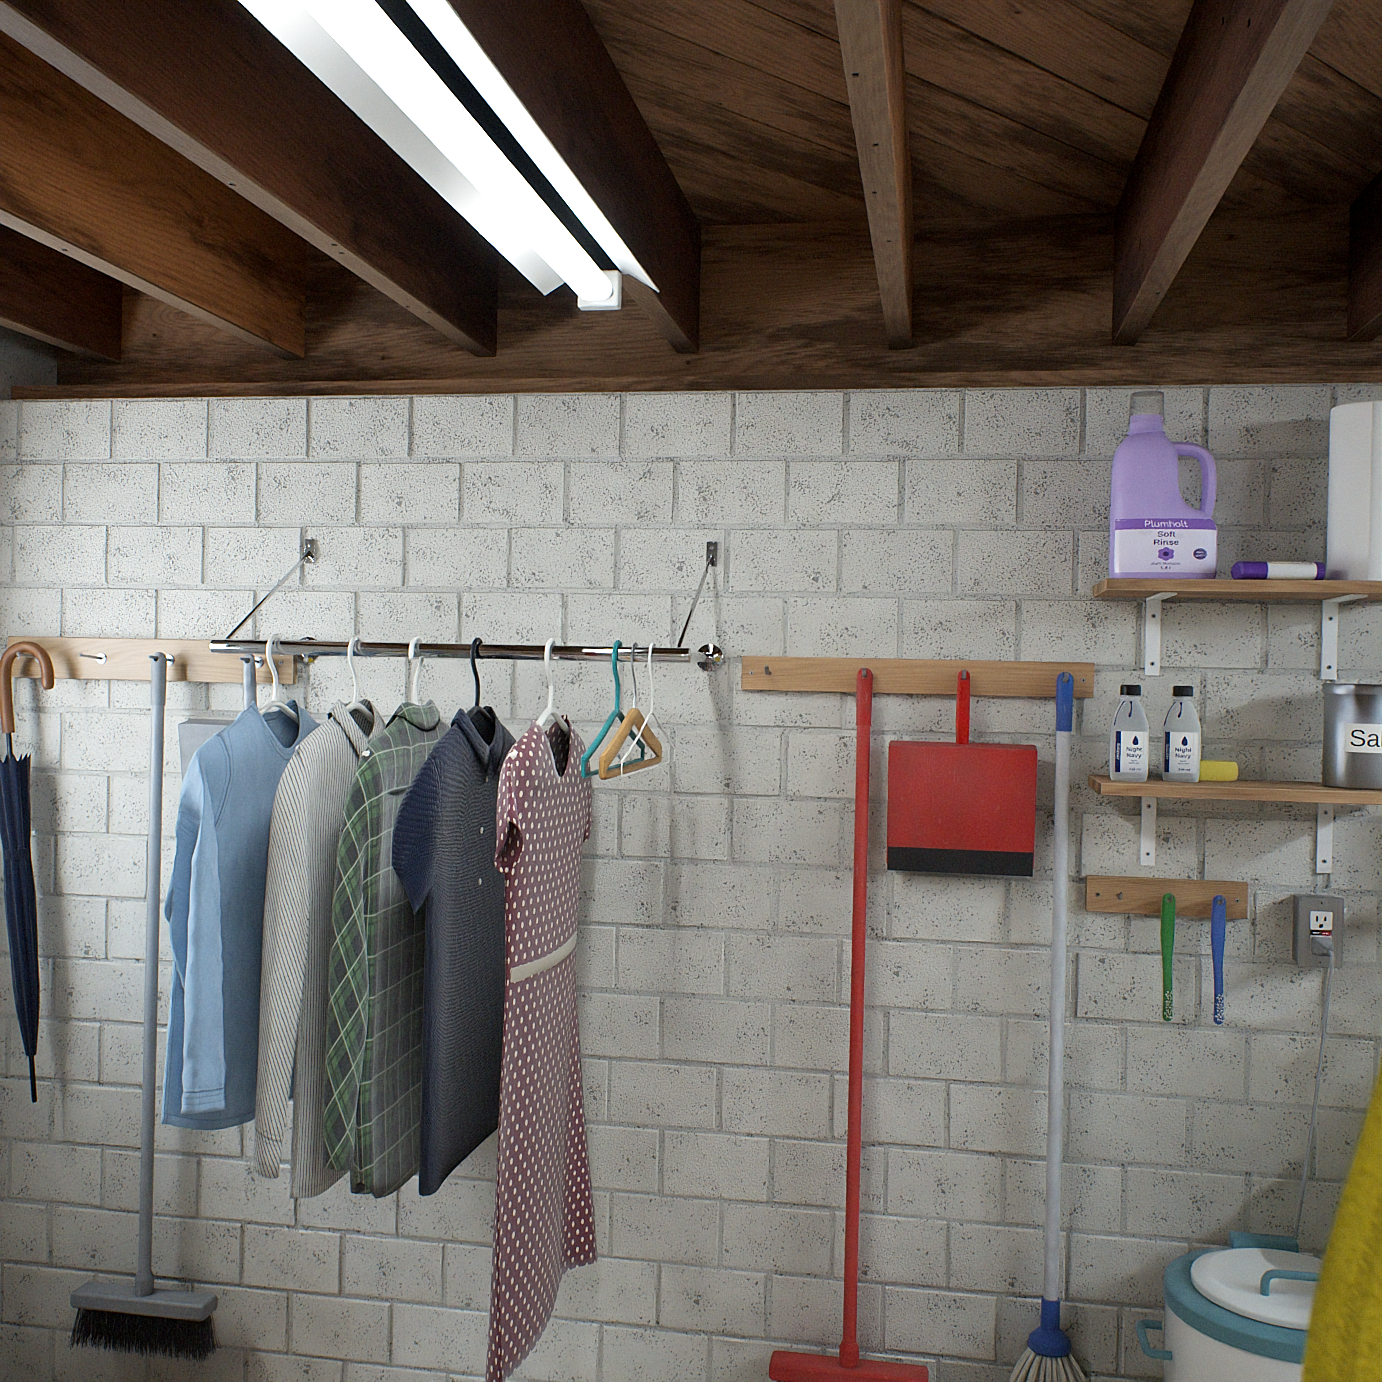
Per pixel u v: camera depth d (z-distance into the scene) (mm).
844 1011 2514
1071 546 2443
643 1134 2576
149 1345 2659
